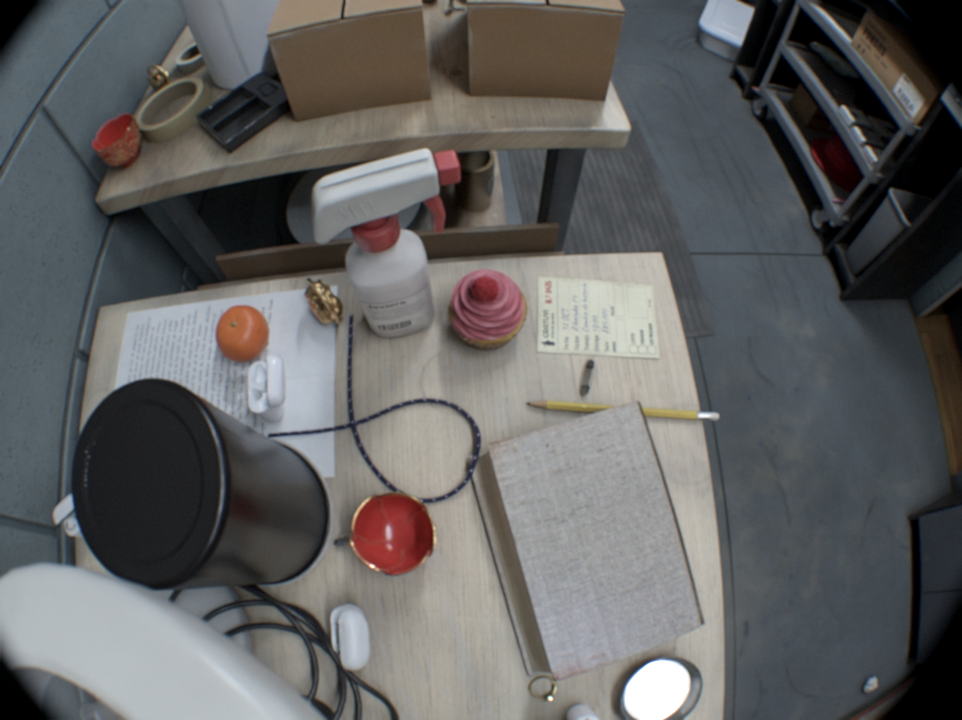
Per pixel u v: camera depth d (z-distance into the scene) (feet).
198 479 0.737
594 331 1.459
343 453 1.345
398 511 1.245
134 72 1.604
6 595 0.217
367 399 1.401
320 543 1.223
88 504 0.713
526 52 1.351
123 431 0.767
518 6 1.184
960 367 3.967
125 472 0.739
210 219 2.574
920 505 3.425
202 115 1.518
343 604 1.190
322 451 1.346
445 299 1.510
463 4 1.805
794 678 2.967
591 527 1.131
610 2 1.182
